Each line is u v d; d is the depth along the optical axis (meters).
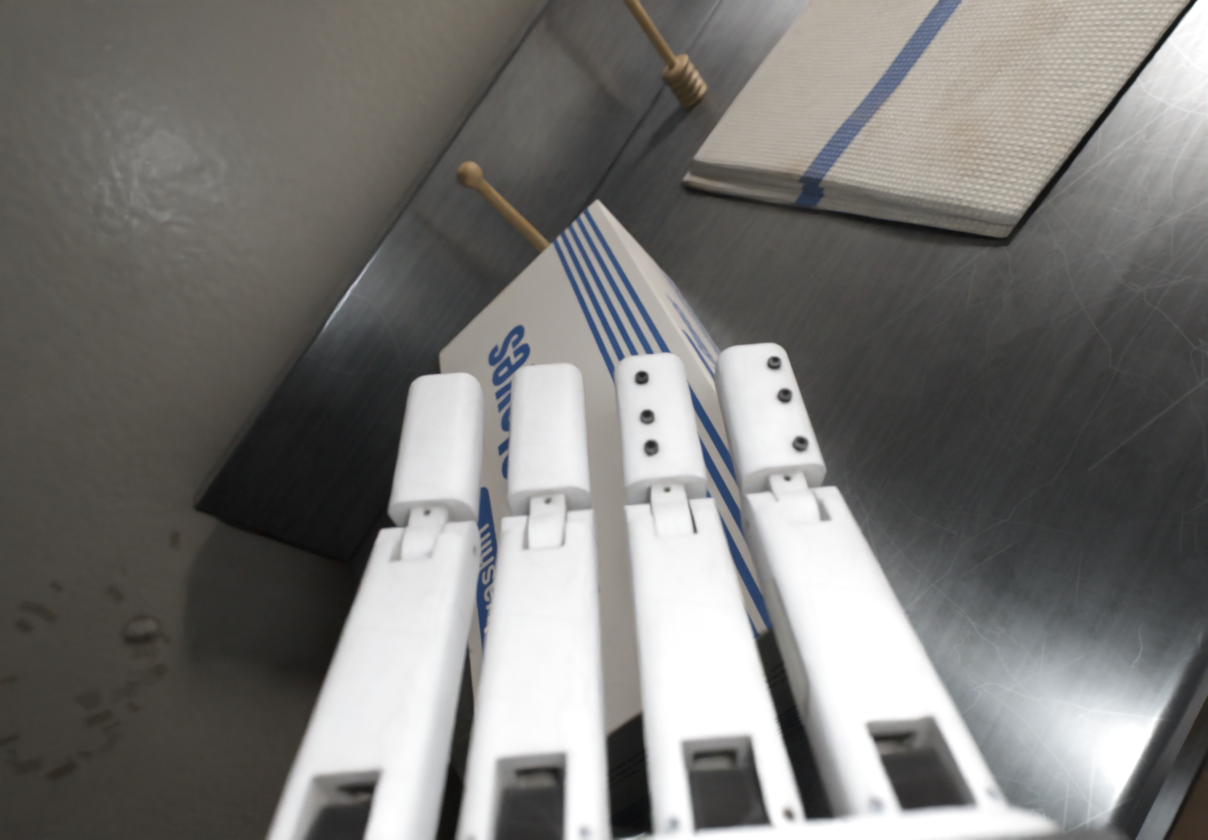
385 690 0.074
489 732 0.069
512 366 0.271
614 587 0.176
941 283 0.231
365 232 0.394
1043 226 0.216
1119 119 0.217
